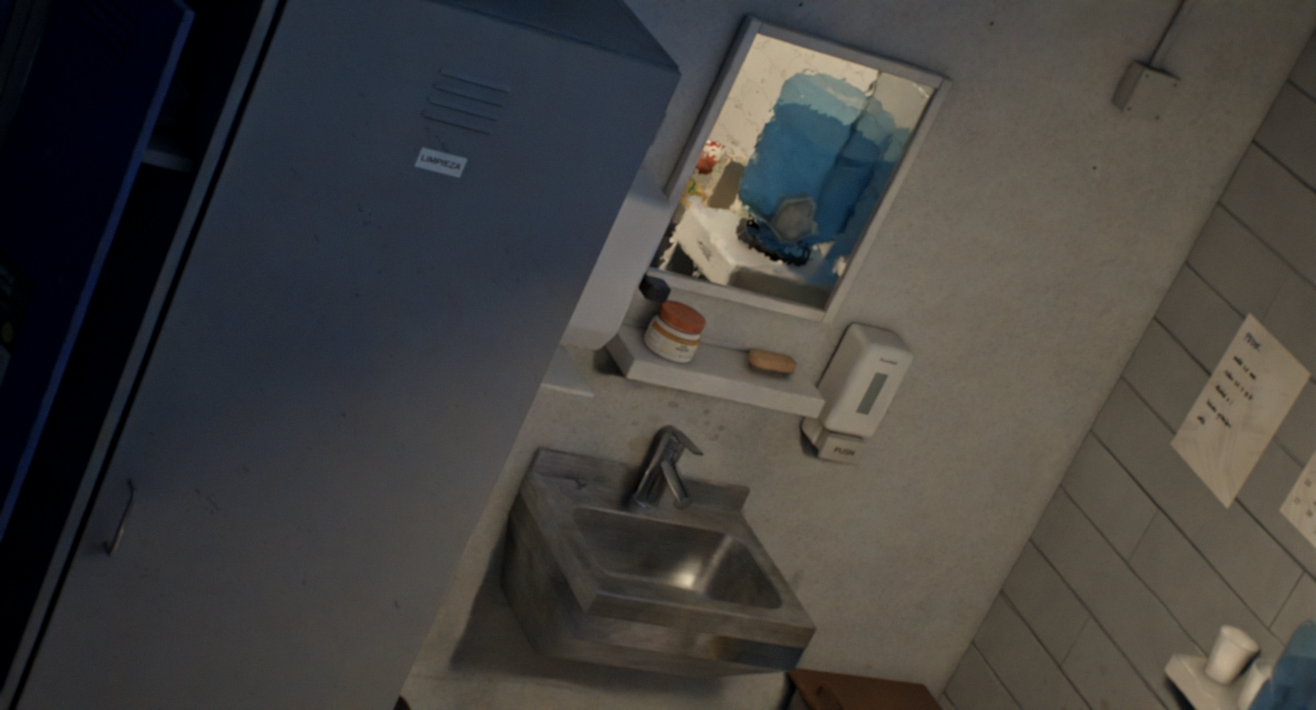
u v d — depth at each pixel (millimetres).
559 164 3452
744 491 4539
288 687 3771
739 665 4279
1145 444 4646
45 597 3527
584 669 4652
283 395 3490
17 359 3119
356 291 3443
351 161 3332
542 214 3485
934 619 4914
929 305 4484
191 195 3274
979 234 4438
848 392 4400
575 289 3573
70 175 3038
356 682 3814
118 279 3476
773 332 4389
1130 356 4727
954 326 4531
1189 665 4243
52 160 3065
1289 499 4289
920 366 4553
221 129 3239
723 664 4280
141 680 3665
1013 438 4732
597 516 4332
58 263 3056
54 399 3637
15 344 3122
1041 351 4639
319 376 3495
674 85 3450
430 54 3290
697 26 4002
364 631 3766
